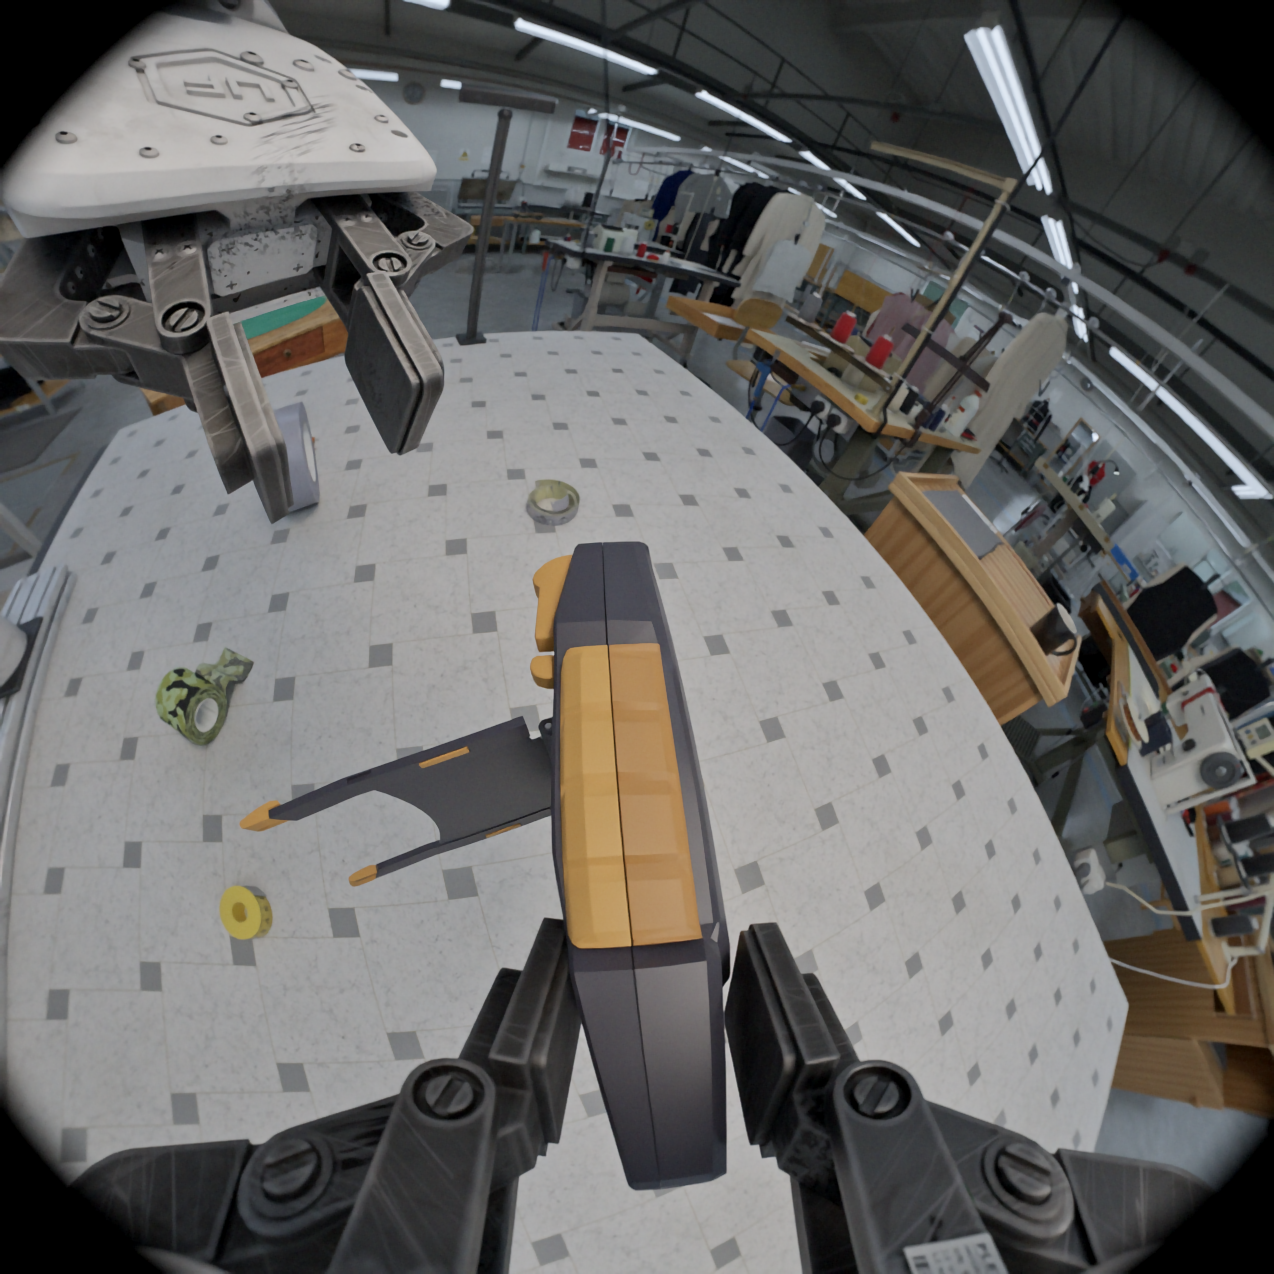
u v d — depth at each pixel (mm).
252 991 158
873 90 3275
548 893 286
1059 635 607
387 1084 158
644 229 2614
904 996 280
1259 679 681
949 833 401
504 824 133
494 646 388
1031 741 1421
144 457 361
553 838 76
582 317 2145
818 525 650
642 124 3243
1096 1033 247
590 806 76
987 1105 198
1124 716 598
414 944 232
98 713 196
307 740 286
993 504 3673
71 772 158
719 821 353
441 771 99
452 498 475
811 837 364
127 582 269
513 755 108
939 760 457
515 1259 94
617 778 84
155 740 218
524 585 434
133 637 248
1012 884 377
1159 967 636
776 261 2341
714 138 4100
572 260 1735
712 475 640
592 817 75
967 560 722
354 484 448
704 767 378
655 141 3973
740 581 522
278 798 251
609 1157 162
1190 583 943
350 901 233
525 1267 91
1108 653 1199
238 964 164
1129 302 2930
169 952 140
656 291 3109
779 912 317
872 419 1007
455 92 2341
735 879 327
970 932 330
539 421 610
